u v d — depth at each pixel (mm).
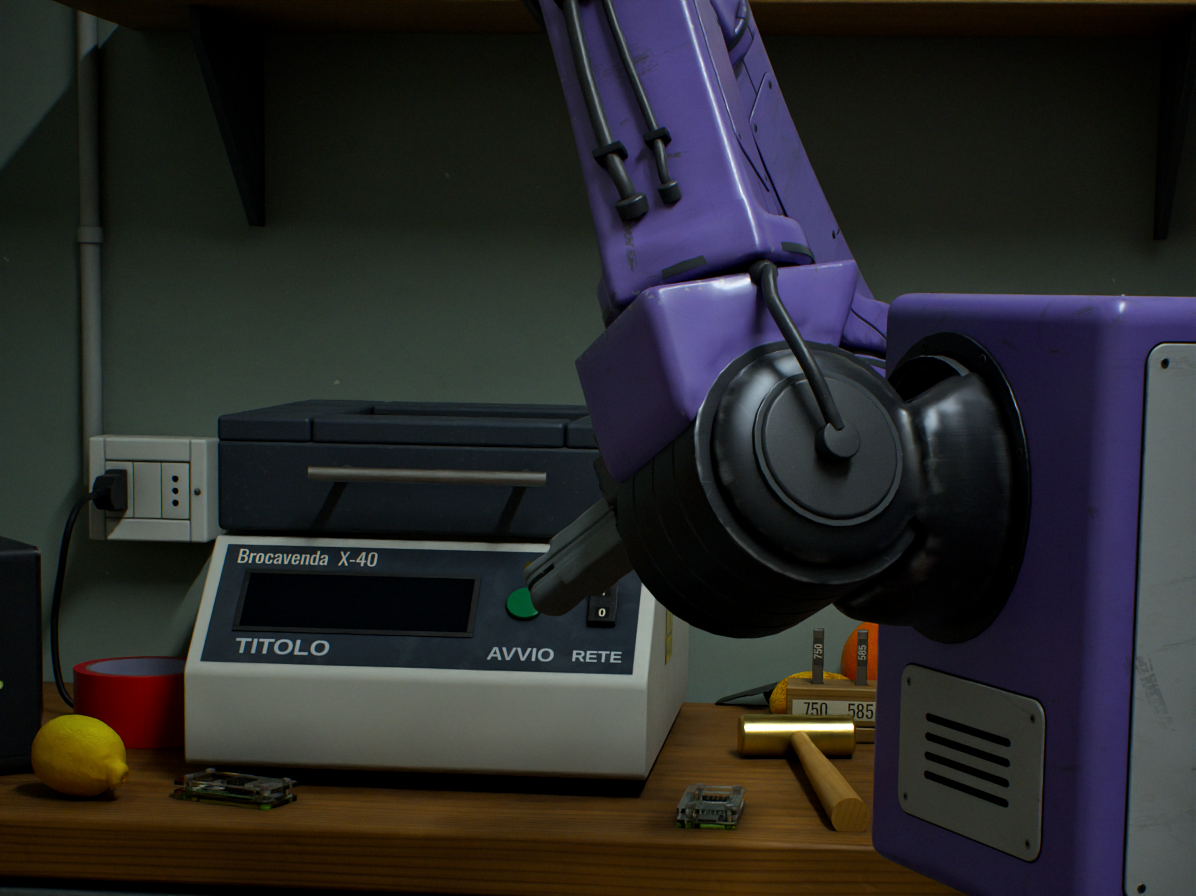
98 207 1901
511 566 1585
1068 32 1785
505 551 1594
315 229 1900
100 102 1902
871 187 1856
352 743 1543
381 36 1875
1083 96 1832
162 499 1892
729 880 1424
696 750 1702
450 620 1560
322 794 1533
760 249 908
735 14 1089
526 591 1567
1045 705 911
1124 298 872
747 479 880
